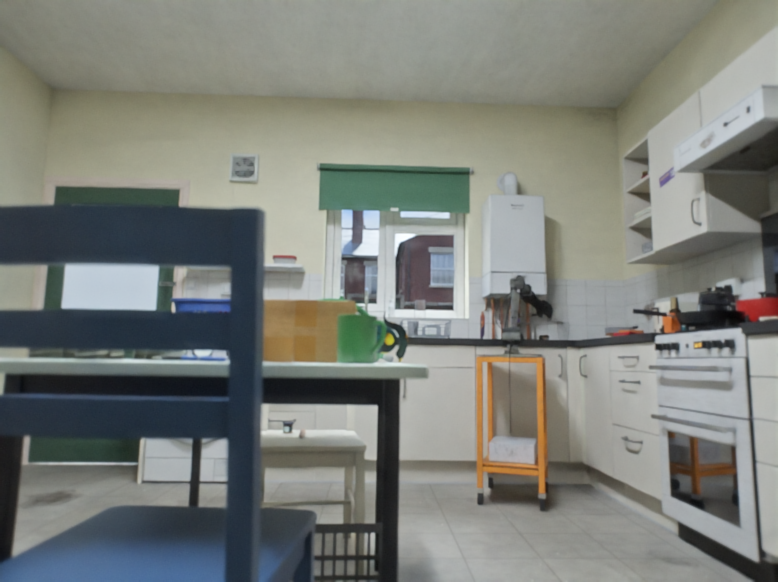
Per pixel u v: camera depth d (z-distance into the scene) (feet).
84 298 12.936
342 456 6.315
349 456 6.328
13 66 12.049
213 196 13.333
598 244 13.565
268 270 13.035
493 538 7.623
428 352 11.147
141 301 12.981
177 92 13.614
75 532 3.027
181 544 2.859
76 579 2.389
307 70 12.484
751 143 7.378
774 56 7.073
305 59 12.029
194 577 2.431
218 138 13.530
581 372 10.756
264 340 3.195
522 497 9.980
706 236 8.773
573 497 10.039
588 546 7.349
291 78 12.850
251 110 13.659
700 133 7.847
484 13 10.349
